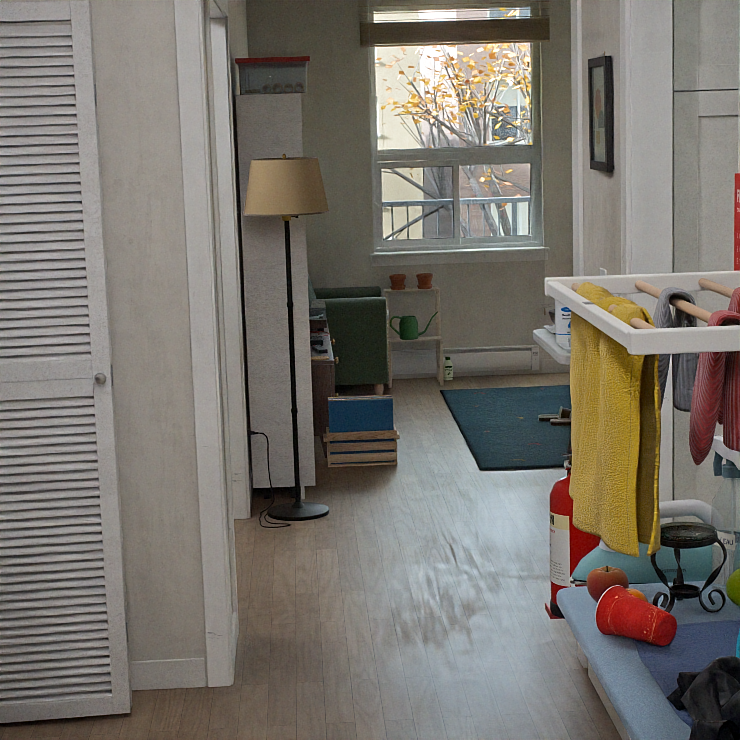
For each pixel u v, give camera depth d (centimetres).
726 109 392.8
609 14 407.7
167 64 442.8
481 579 571.6
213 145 490.2
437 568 587.2
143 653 470.1
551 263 1005.2
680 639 239.6
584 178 451.8
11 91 417.6
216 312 459.1
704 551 271.9
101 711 446.9
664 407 397.7
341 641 508.8
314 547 621.2
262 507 687.8
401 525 650.3
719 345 182.7
